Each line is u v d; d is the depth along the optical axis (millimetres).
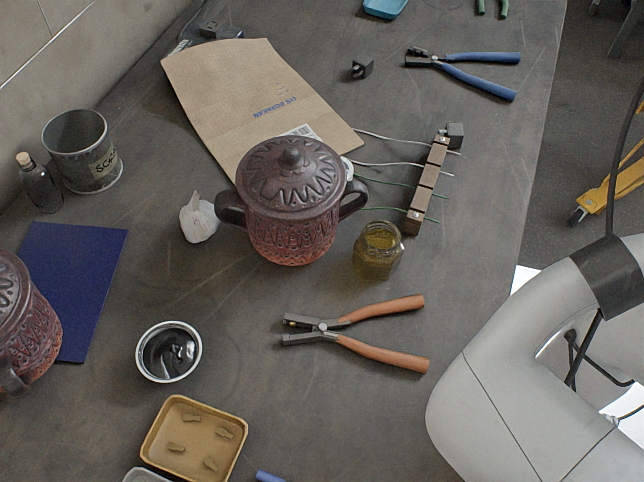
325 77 930
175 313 673
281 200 603
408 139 853
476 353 277
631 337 482
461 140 828
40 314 570
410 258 728
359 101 899
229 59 892
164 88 905
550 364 609
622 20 2545
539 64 969
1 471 562
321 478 570
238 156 817
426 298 695
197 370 633
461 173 816
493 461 257
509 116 889
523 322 275
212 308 679
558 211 1874
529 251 1776
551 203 1893
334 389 625
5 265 543
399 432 599
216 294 690
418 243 742
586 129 2109
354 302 689
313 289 698
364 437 595
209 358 642
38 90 761
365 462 580
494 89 906
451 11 1054
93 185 763
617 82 2279
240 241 736
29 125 766
